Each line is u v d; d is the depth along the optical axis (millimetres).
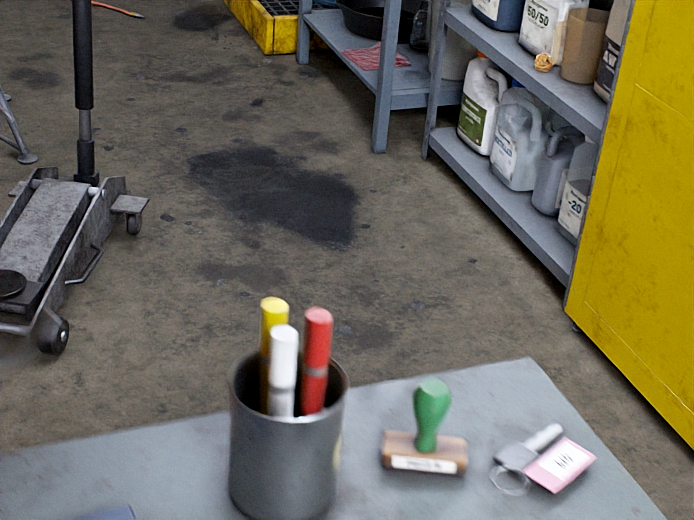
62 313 2476
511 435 787
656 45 2104
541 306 2658
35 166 3091
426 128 3275
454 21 3009
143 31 4113
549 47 2708
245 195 3038
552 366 2444
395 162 3295
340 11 3888
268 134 3399
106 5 4306
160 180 3076
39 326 246
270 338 660
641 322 2274
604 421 2288
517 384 841
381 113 3263
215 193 3034
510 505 724
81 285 2582
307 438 653
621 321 2344
